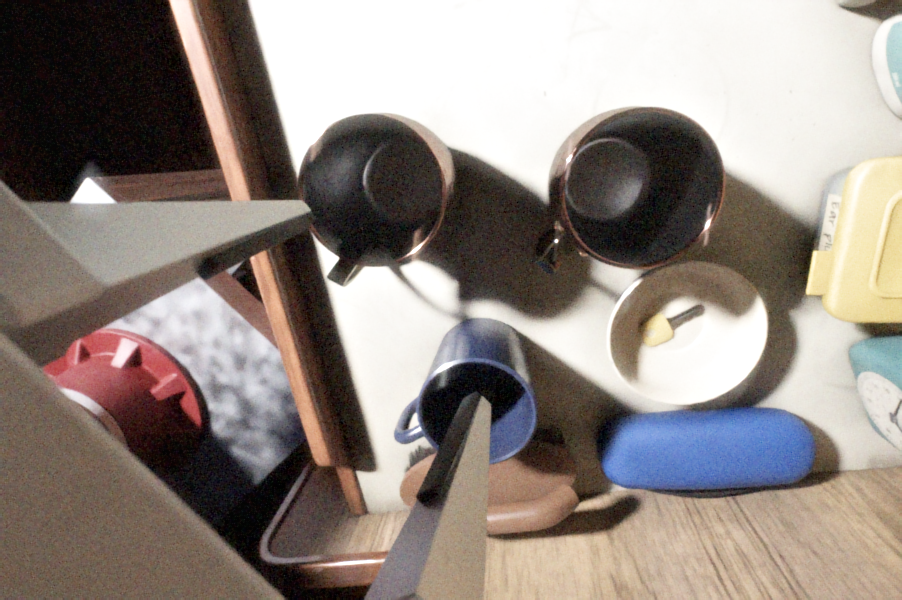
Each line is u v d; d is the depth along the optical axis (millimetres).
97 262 63
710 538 356
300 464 1497
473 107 343
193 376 576
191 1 311
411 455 423
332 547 422
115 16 1174
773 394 381
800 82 318
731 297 349
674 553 350
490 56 332
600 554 361
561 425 408
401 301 390
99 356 566
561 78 332
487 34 329
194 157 1253
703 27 315
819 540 339
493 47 331
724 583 321
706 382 360
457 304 386
